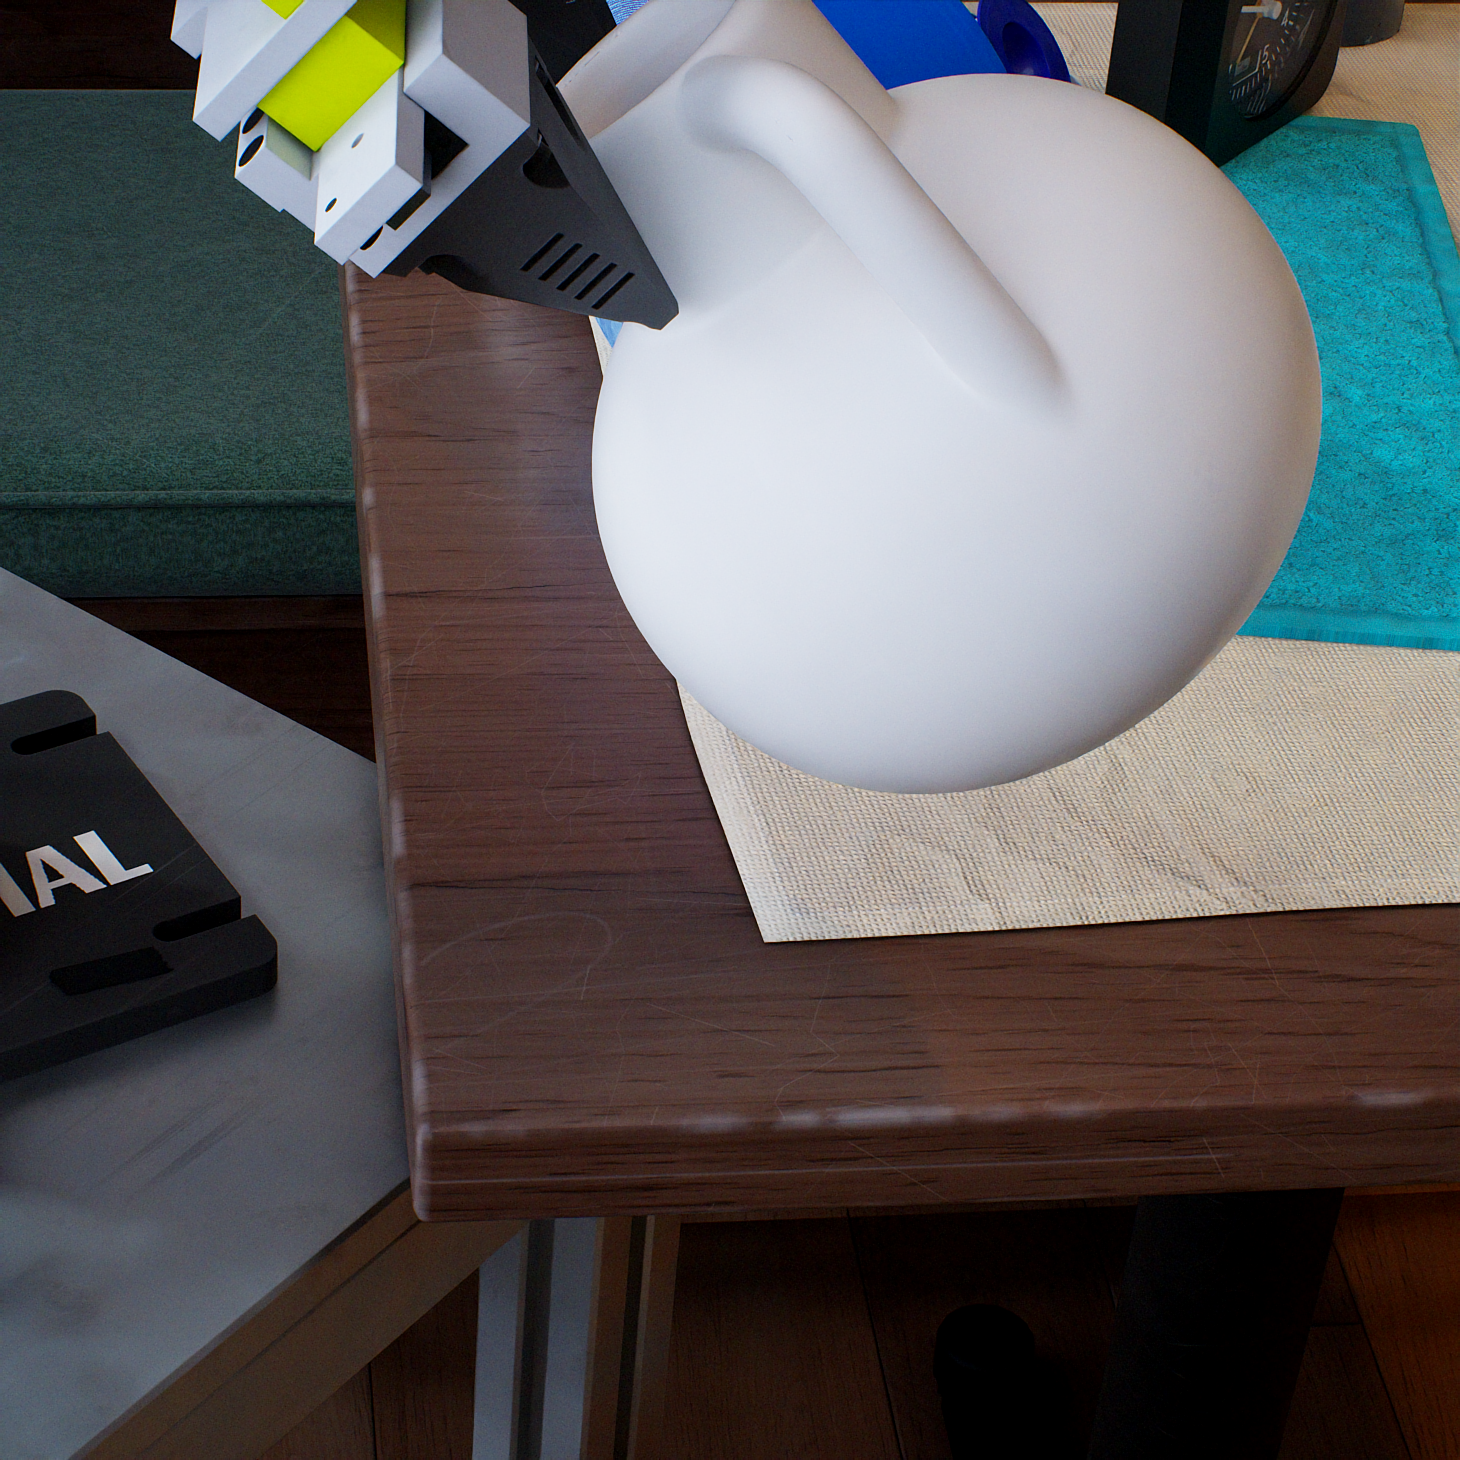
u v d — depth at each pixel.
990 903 0.846
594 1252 0.929
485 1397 0.989
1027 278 0.648
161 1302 0.786
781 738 0.692
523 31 0.624
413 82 0.590
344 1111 0.841
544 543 0.959
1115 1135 0.797
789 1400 1.720
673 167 0.654
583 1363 0.954
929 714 0.669
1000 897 0.848
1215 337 0.660
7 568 1.523
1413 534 0.987
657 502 0.677
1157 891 0.855
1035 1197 0.806
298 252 1.666
